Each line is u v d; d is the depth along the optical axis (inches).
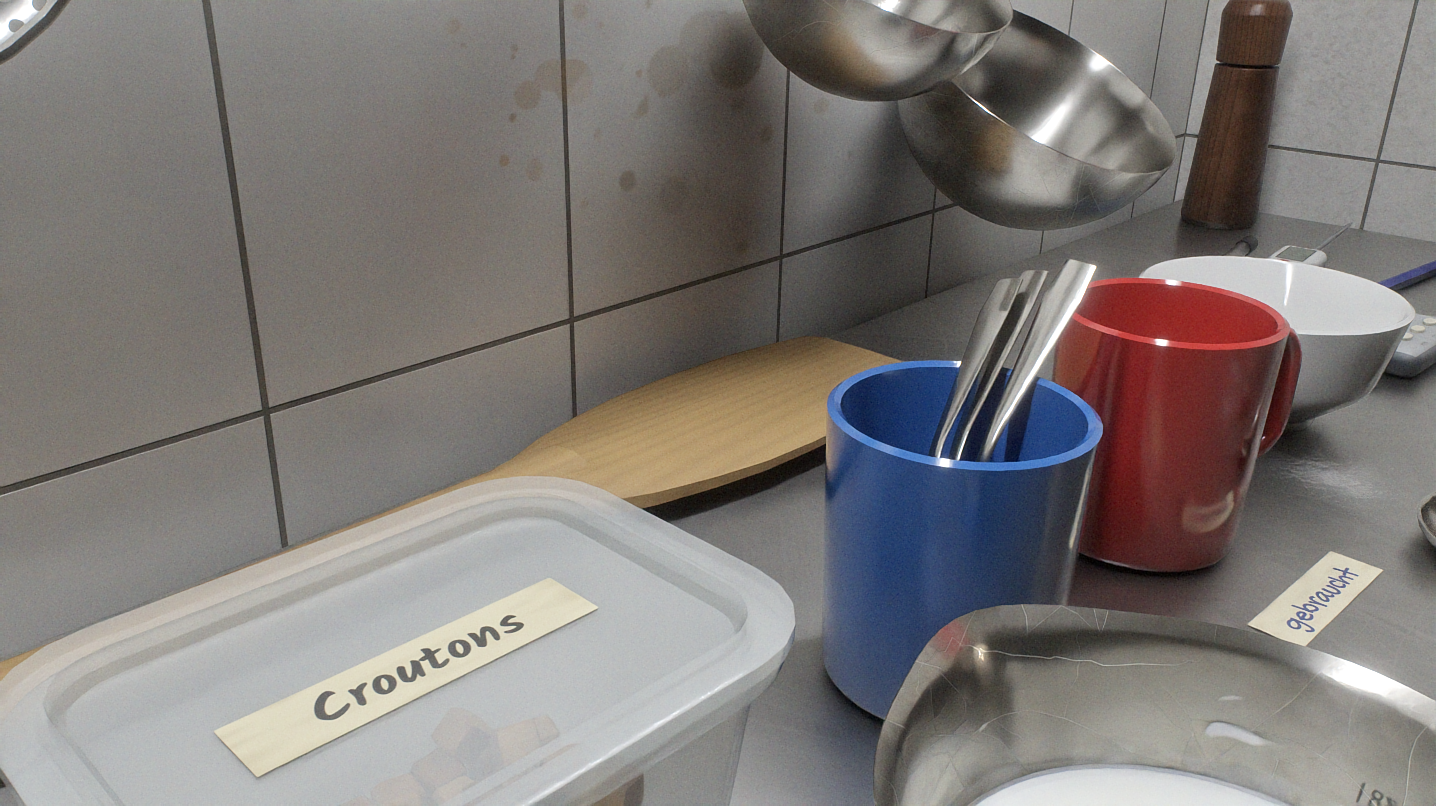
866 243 27.92
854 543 13.67
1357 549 18.45
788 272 26.02
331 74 16.92
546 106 19.88
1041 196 23.59
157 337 16.14
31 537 15.66
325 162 17.22
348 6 16.83
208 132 15.87
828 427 13.88
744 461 19.44
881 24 18.46
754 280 25.23
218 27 15.59
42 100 14.33
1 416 14.98
